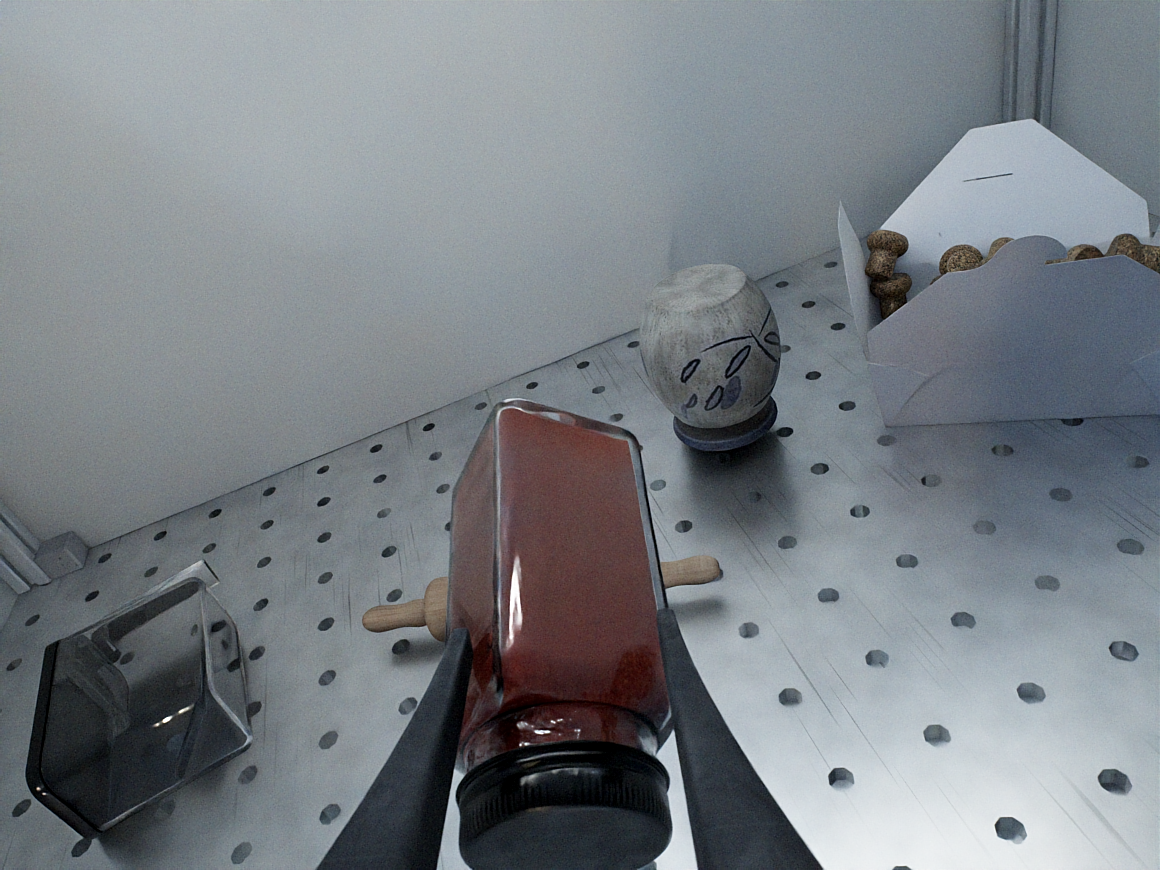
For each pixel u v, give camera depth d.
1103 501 0.480
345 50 0.603
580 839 0.159
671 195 0.733
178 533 0.732
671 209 0.740
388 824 0.121
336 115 0.624
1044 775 0.370
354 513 0.681
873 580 0.481
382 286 0.702
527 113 0.662
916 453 0.554
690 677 0.150
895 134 0.763
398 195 0.667
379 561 0.622
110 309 0.651
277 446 0.753
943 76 0.746
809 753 0.408
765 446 0.603
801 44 0.695
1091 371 0.508
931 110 0.761
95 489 0.725
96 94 0.575
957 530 0.493
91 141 0.588
